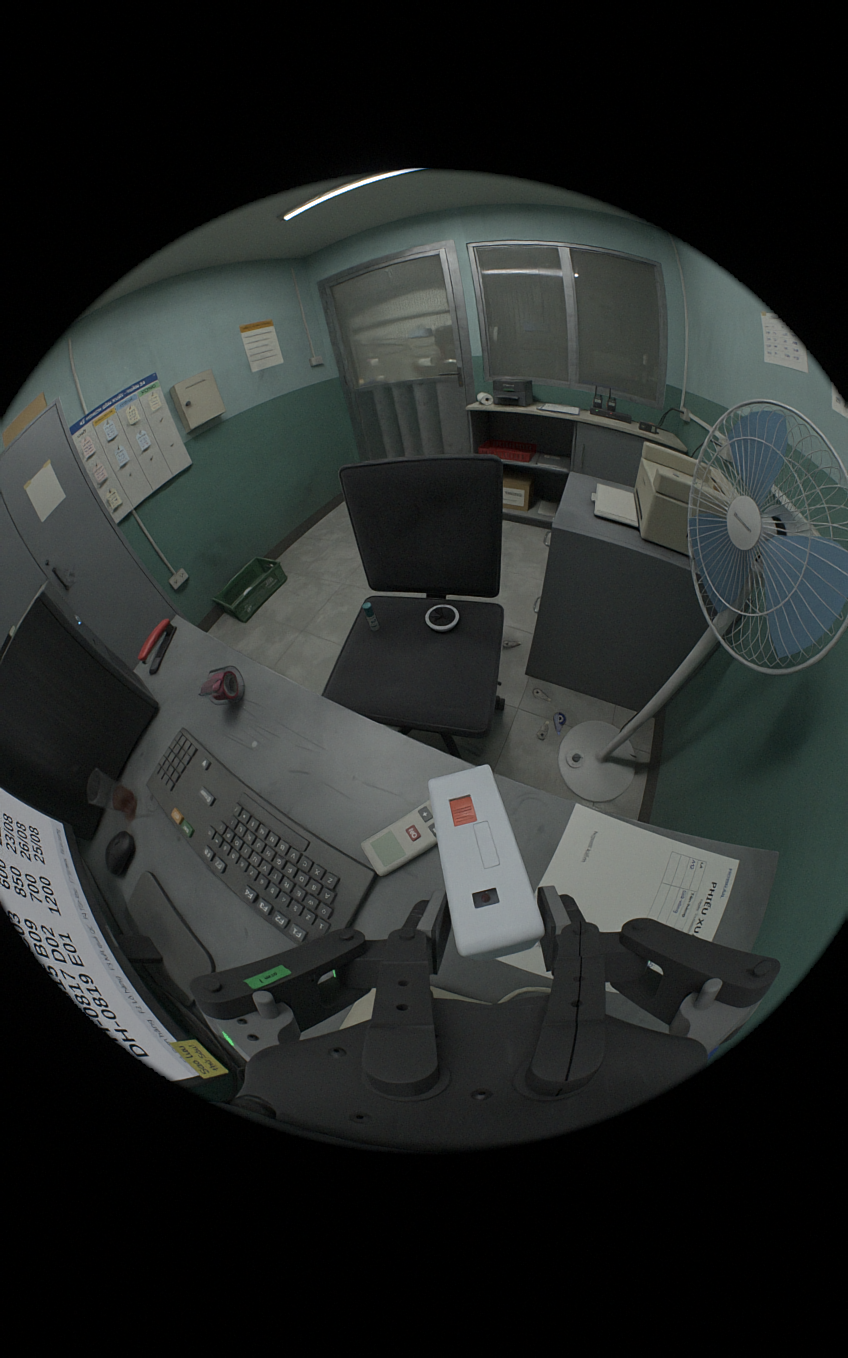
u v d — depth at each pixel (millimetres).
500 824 117
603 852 280
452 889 97
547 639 1060
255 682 495
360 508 766
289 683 483
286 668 1489
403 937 69
